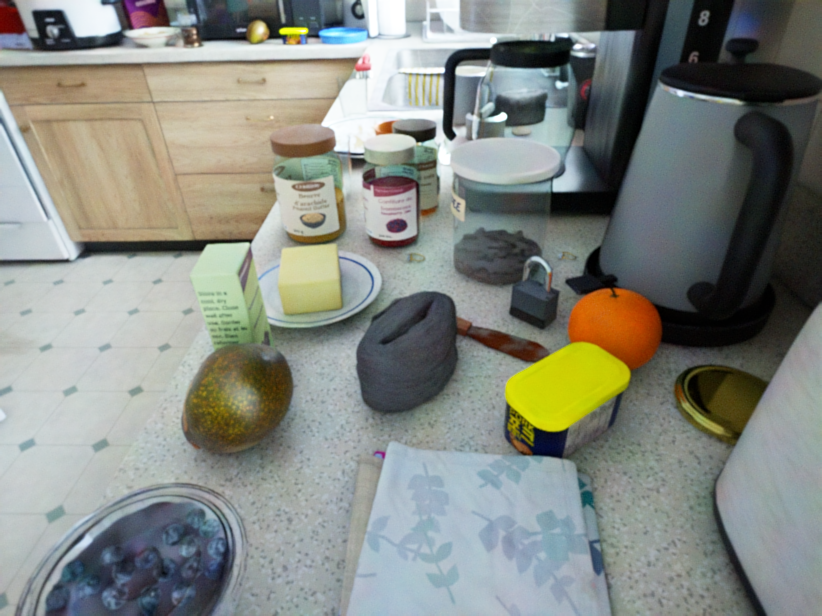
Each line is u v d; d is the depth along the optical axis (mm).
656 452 384
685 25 565
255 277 433
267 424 360
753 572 287
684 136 415
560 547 315
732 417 395
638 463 377
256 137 2130
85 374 1826
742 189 412
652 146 444
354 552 310
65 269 2430
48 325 2071
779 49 587
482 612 285
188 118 2093
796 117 389
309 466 382
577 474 362
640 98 612
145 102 2065
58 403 1713
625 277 495
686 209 433
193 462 388
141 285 2297
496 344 484
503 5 569
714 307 405
